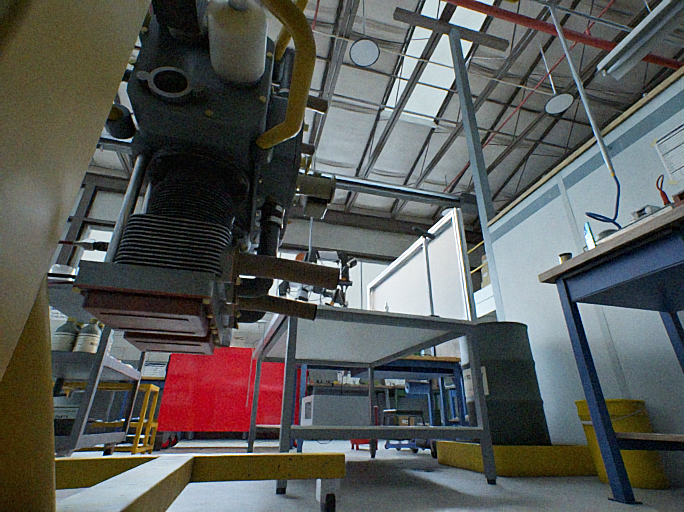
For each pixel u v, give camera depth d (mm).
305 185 942
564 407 2313
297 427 1428
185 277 581
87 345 1788
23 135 149
